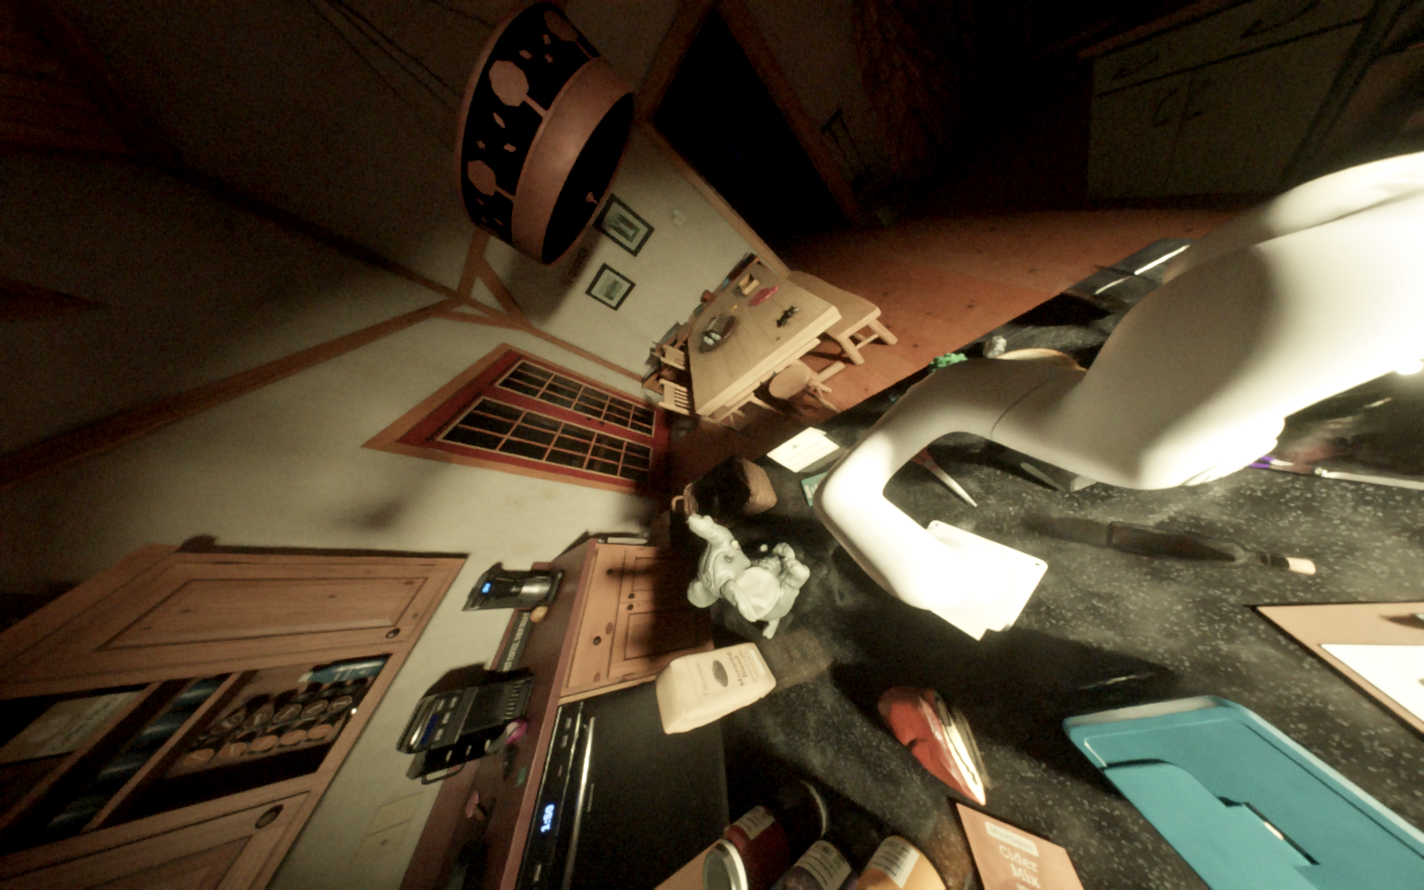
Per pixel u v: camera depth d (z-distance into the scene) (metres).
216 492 1.200
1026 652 0.323
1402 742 0.194
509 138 0.832
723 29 3.052
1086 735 0.215
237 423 1.376
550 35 0.776
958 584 0.215
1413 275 0.082
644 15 1.772
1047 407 0.173
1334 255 0.090
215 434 1.309
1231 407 0.114
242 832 0.705
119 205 1.691
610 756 1.011
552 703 1.002
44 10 1.505
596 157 1.050
